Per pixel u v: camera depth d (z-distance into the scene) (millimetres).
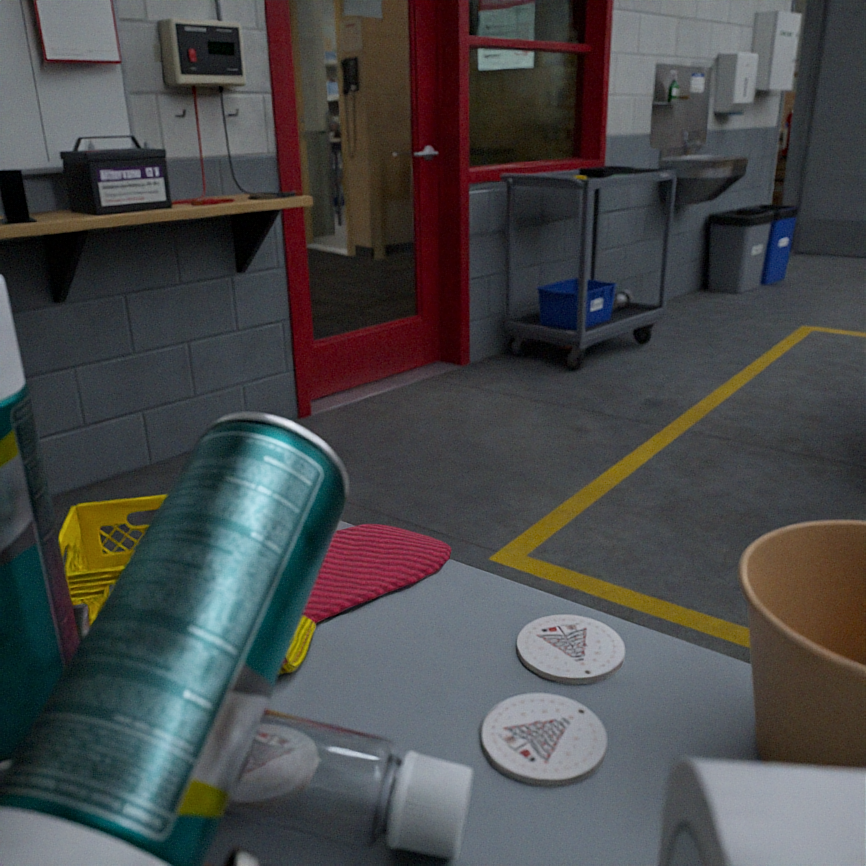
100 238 2628
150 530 281
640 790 311
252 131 2926
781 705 294
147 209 2462
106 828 213
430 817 271
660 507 2560
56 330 2596
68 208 2536
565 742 331
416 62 3544
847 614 354
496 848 288
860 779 180
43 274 2528
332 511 307
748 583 303
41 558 318
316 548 295
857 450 2955
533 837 292
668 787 217
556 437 3128
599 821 298
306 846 290
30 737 234
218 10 2705
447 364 4057
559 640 395
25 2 2306
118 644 244
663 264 4211
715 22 4994
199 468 292
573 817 300
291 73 3116
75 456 2738
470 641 402
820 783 177
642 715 350
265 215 2802
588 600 2080
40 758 224
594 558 2275
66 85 2433
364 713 355
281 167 3032
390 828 273
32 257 2494
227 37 2684
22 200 2218
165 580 258
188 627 249
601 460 2914
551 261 4372
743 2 5178
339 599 430
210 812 237
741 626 1962
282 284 3171
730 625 1967
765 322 4749
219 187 2885
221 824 300
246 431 300
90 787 217
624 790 312
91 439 2764
